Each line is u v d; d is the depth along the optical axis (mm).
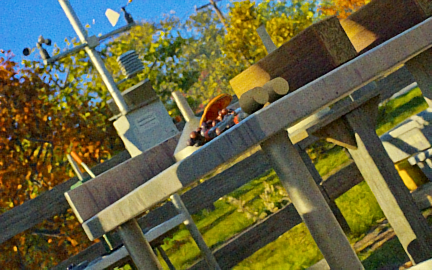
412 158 5731
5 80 11254
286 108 1198
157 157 1770
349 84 1259
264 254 8389
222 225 14724
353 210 7263
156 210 5576
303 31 1323
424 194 5766
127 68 5239
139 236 1642
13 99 11325
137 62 5253
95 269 4439
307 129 3417
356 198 8377
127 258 4573
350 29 1521
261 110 1180
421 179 5843
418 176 5836
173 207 5634
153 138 5024
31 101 10905
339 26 1340
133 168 1740
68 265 5222
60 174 10695
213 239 13278
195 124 1663
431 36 1358
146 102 5381
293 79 1367
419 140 5812
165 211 5601
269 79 1399
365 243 5848
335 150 18834
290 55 1354
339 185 6252
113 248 4591
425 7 1413
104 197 1696
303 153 6226
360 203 7721
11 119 10414
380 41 1486
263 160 6032
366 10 1482
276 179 20964
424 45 1346
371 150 3565
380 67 1294
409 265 4495
